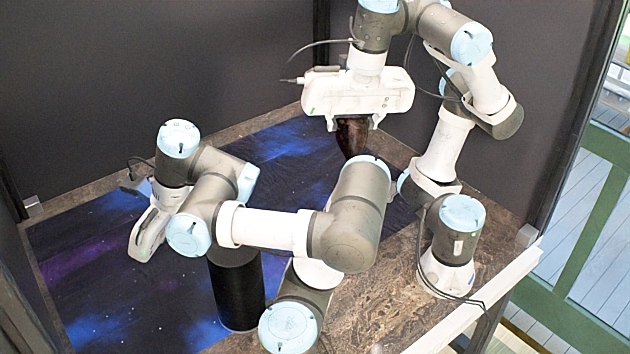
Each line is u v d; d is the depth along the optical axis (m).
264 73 1.505
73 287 1.015
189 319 0.966
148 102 1.295
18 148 1.112
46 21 1.010
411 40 0.839
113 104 1.229
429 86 1.295
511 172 1.187
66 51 1.077
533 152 1.112
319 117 1.580
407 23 0.750
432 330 0.961
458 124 0.926
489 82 0.765
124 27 1.143
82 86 1.148
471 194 1.292
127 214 1.205
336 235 0.586
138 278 1.045
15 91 1.041
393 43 1.337
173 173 0.734
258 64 1.472
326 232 0.596
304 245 0.607
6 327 0.332
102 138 1.257
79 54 1.102
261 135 1.493
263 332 0.714
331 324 0.968
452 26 0.687
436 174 0.987
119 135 1.287
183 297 1.009
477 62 0.697
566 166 1.011
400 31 0.760
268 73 1.516
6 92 1.027
